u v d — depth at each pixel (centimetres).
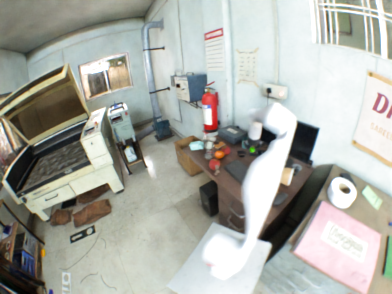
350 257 22.1
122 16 215.7
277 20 65.1
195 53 152.8
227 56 109.3
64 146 161.8
